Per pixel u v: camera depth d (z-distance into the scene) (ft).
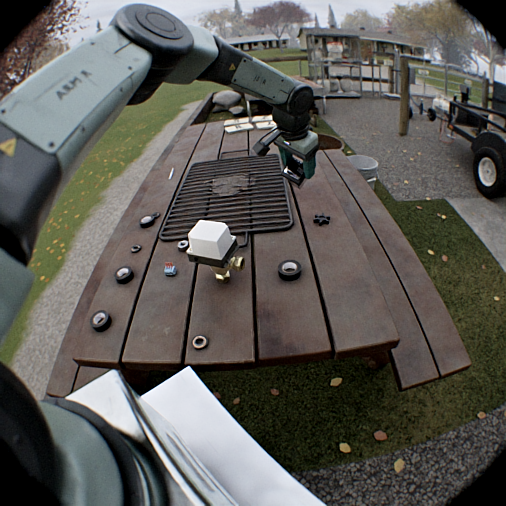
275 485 1.029
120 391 0.724
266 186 3.363
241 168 3.881
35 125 0.379
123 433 0.615
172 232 2.859
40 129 0.387
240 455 1.178
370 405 3.453
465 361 2.303
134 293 2.287
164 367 1.800
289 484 1.025
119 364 1.791
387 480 2.498
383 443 2.956
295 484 1.021
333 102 18.042
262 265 2.389
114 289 2.347
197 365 1.747
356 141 11.277
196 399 1.454
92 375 2.737
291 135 1.811
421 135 11.922
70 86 0.451
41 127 0.389
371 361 3.704
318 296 2.069
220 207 3.179
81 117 0.462
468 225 6.197
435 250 5.697
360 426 3.242
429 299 3.049
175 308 2.125
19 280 0.352
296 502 0.940
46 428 0.303
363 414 3.367
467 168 8.899
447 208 6.904
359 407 3.463
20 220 0.341
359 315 1.878
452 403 3.097
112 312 2.138
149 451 0.577
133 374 3.795
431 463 2.483
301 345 1.768
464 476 2.096
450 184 7.954
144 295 2.261
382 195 7.685
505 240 5.542
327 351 1.714
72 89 0.454
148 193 3.733
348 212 4.637
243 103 19.909
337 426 3.313
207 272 2.394
